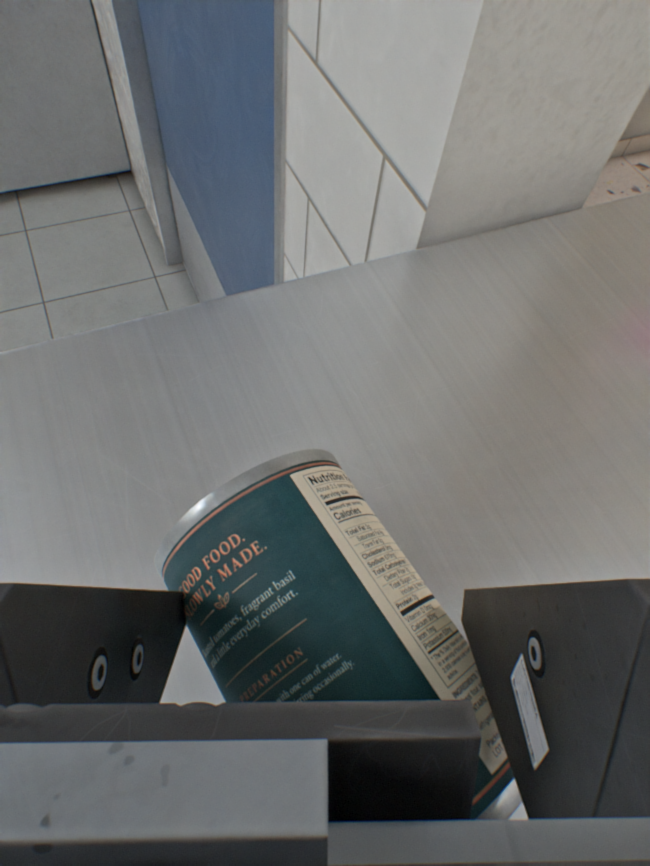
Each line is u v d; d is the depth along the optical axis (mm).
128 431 234
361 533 156
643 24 256
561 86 266
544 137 289
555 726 95
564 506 235
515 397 263
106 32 1310
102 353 254
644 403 268
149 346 258
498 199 314
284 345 266
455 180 288
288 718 51
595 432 256
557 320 291
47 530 210
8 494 215
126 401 242
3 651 69
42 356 250
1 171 1619
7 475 219
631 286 310
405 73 277
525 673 109
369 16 290
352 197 375
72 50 1451
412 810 53
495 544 223
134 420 237
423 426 249
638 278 314
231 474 229
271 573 144
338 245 422
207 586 149
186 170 1131
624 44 261
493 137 275
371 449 241
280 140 456
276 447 237
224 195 891
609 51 261
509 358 275
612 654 76
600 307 299
